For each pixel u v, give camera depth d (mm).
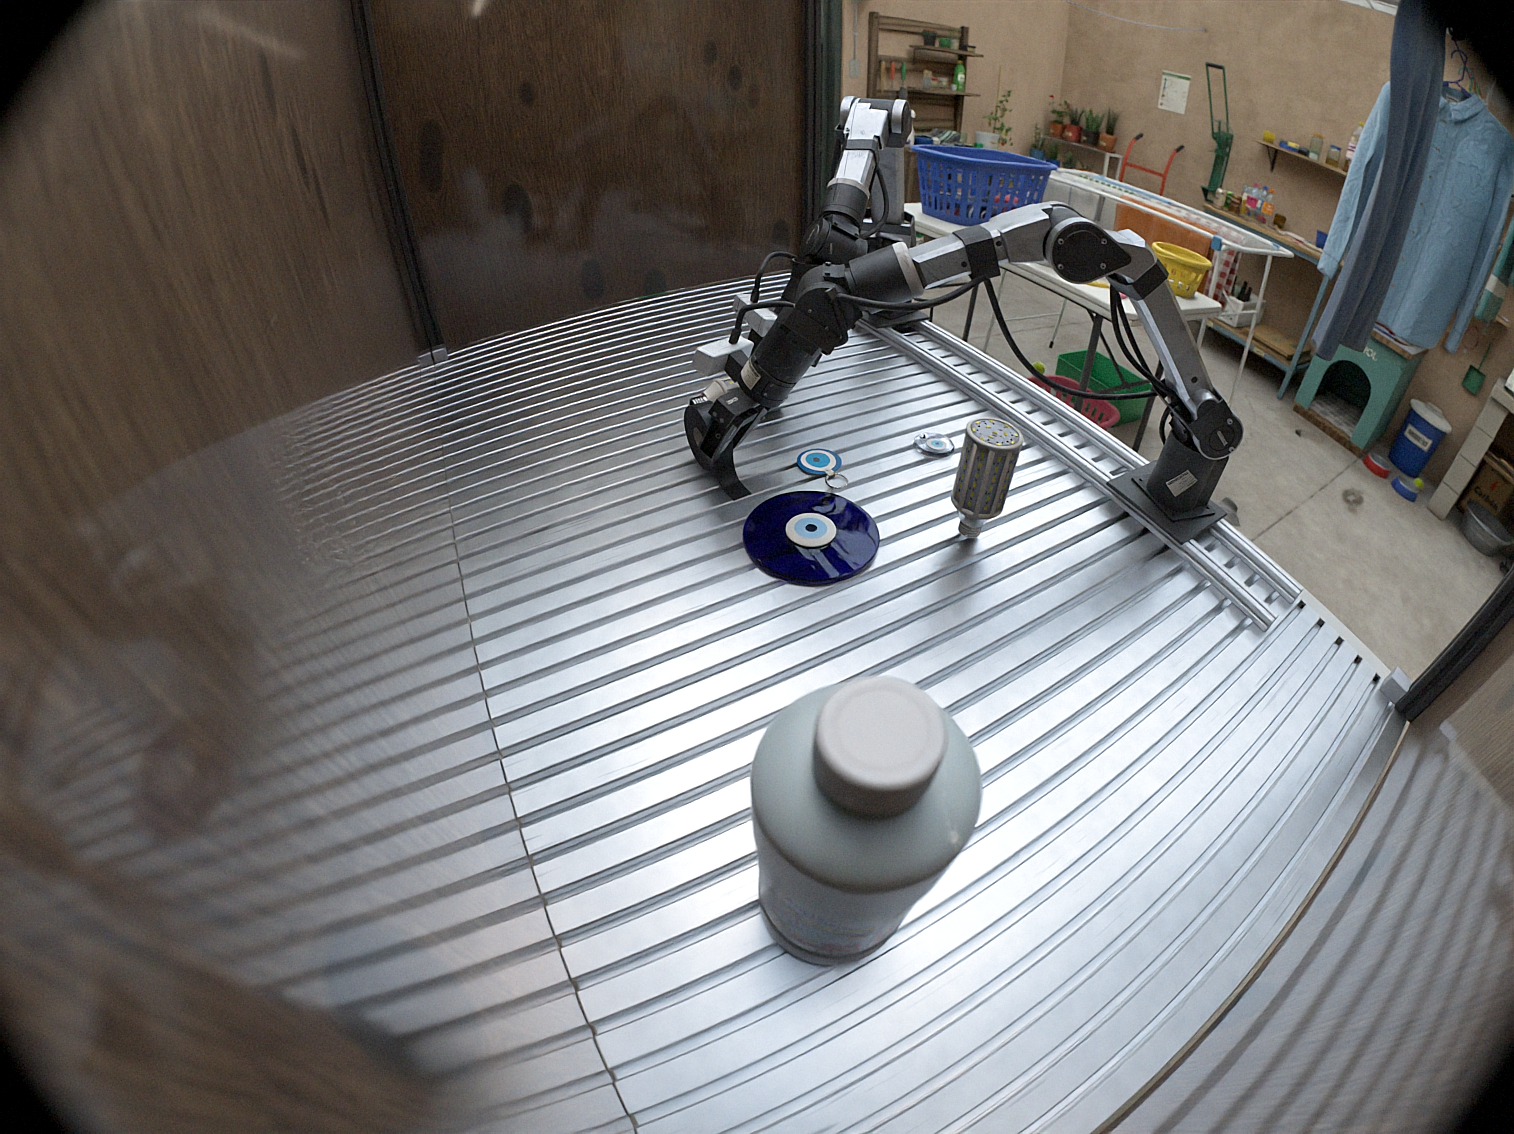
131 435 103
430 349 1034
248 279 196
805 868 225
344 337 369
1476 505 1776
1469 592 1526
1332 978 211
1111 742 489
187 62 121
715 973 367
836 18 2617
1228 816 412
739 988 357
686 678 543
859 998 349
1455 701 343
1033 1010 340
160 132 111
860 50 2791
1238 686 505
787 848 230
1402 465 2129
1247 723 474
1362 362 2002
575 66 843
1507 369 1487
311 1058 89
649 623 586
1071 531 671
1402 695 450
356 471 329
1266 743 457
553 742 494
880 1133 282
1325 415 2347
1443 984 117
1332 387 2560
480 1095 152
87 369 84
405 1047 129
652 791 464
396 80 715
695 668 548
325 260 344
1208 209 2482
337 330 351
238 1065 66
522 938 304
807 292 538
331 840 153
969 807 234
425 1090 124
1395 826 295
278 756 142
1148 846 406
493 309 1093
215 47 144
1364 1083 114
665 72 918
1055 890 402
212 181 157
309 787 153
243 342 186
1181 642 564
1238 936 349
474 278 1033
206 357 151
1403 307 1034
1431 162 753
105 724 74
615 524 700
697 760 483
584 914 392
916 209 1910
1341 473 2091
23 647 56
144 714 88
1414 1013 121
